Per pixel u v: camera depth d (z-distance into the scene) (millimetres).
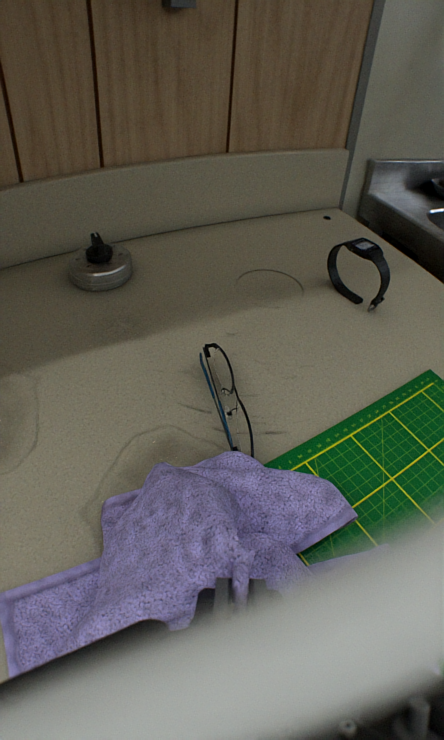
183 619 185
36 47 375
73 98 426
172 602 172
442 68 606
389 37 533
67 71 404
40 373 378
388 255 582
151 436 338
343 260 558
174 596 174
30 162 452
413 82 603
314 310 471
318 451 333
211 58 461
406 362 420
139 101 462
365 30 512
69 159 472
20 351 397
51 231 500
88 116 448
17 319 431
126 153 500
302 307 473
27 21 357
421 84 612
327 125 597
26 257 506
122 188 507
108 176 488
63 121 438
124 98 452
